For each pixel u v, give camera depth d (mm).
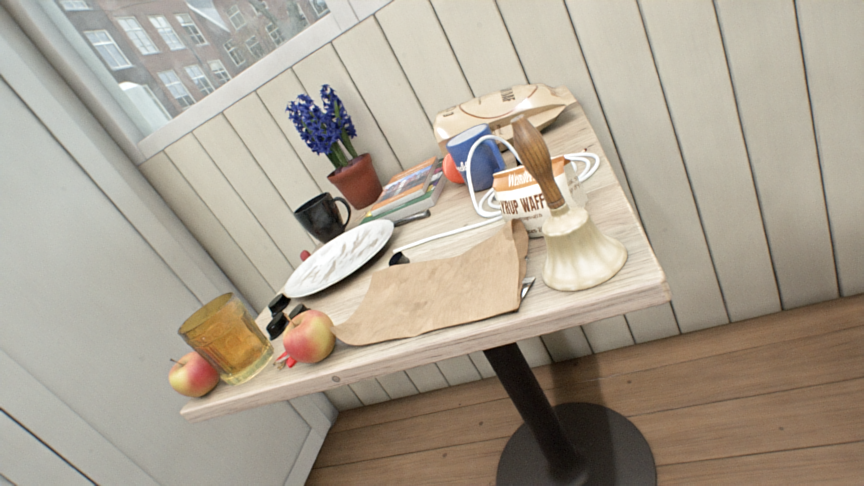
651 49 880
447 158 796
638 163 990
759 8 810
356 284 654
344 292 650
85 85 1156
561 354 1312
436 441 1301
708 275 1095
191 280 1267
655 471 928
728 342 1110
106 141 1204
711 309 1142
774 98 878
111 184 1154
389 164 1106
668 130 943
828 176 930
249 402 533
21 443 831
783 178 950
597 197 517
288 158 1151
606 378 1197
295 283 752
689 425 982
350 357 481
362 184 1005
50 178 1037
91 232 1077
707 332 1165
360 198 1019
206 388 569
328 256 813
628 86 915
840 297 1066
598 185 542
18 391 853
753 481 835
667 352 1173
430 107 1014
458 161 718
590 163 612
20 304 907
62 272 994
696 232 1045
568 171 493
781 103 880
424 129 1043
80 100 1182
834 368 935
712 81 882
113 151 1213
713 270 1088
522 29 899
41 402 878
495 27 906
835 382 914
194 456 1115
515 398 895
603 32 874
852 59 822
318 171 1154
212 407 553
